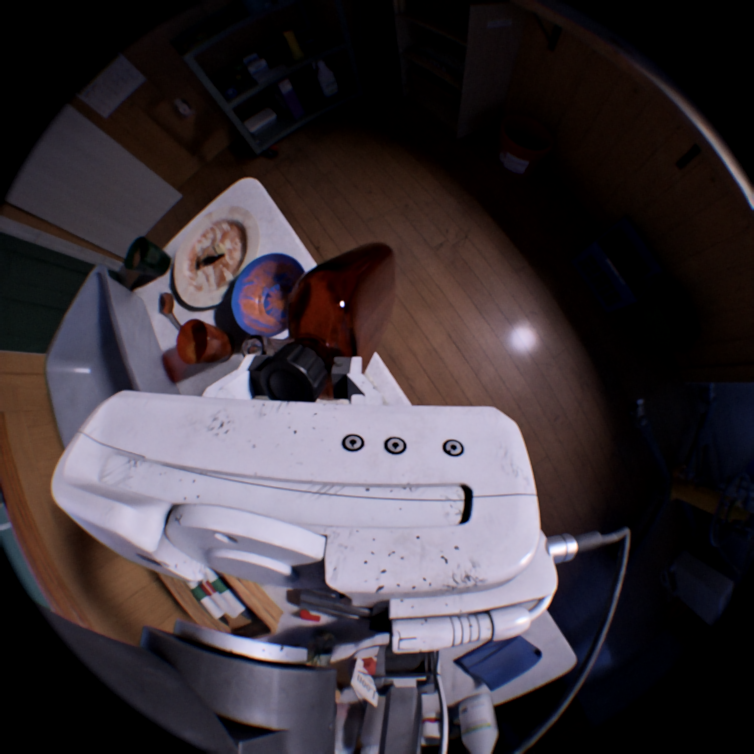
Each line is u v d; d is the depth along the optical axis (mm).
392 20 764
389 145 1273
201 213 562
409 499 92
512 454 103
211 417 110
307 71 1167
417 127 1259
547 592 73
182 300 559
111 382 581
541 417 1172
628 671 982
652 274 961
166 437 99
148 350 502
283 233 534
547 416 1169
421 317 1239
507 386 1193
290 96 1031
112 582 550
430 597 75
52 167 601
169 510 76
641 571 1058
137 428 100
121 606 517
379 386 507
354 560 72
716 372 801
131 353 438
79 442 83
